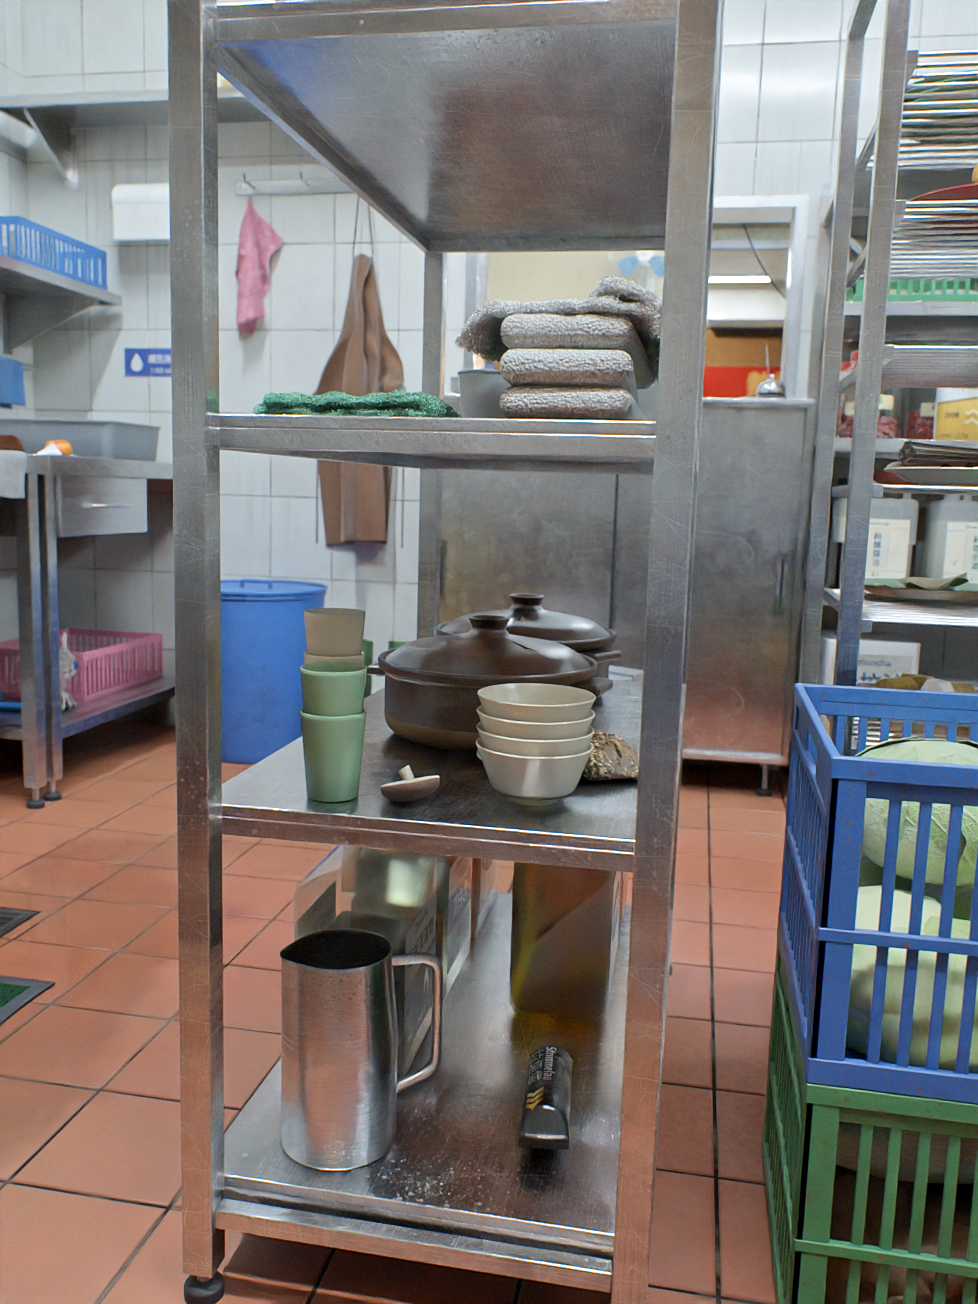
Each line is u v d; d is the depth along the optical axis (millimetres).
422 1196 1064
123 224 3266
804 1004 1045
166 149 3349
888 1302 986
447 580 3022
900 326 2894
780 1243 1114
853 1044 1007
